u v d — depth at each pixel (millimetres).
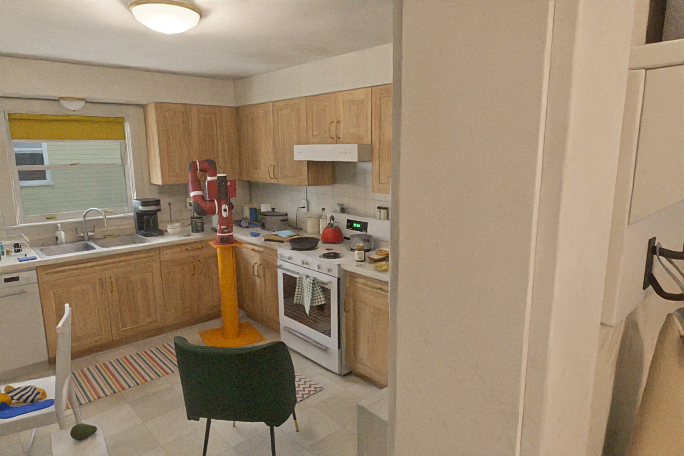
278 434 2657
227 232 3794
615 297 414
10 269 3145
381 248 3542
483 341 344
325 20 2367
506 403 336
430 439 400
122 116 4118
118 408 2938
